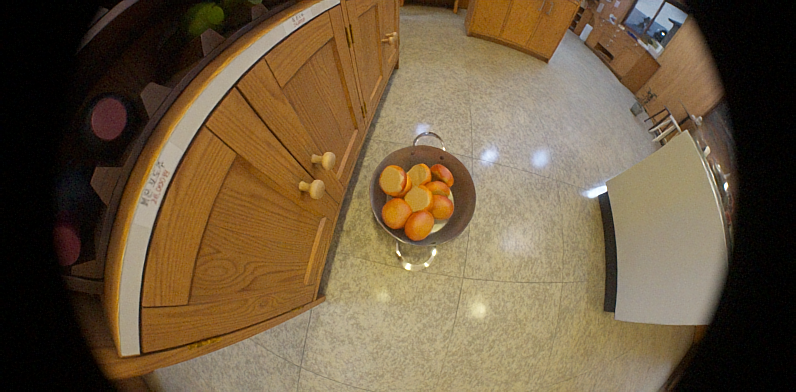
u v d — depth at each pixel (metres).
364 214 0.582
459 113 0.758
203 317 0.099
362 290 0.487
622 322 0.297
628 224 0.355
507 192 0.601
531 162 0.653
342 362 0.388
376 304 0.469
